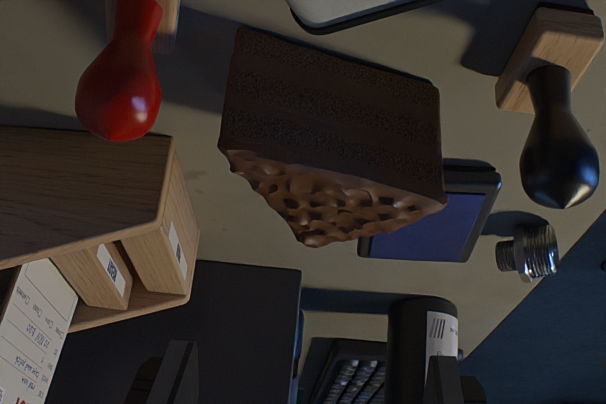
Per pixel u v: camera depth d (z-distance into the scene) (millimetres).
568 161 262
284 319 558
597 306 3064
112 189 413
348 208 320
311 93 322
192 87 382
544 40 280
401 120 328
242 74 317
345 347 720
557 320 3279
